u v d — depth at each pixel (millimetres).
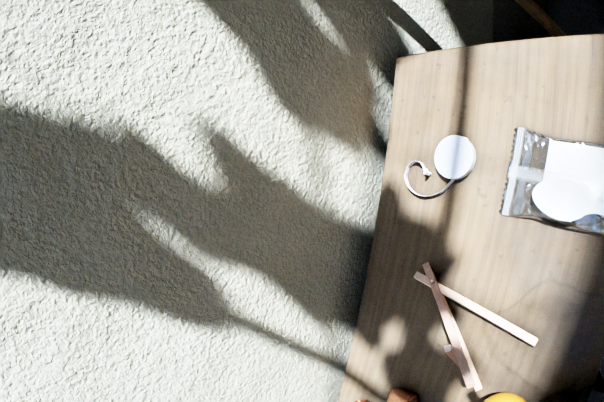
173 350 369
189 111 320
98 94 272
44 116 252
